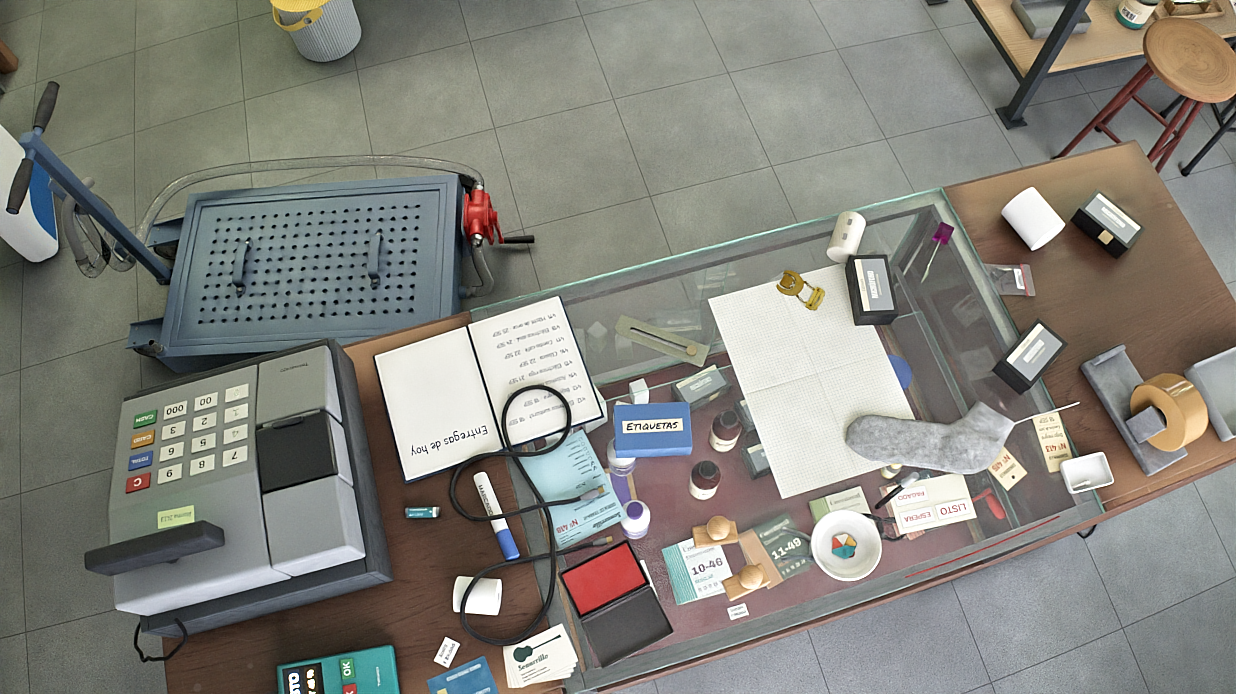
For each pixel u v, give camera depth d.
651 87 2.682
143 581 0.974
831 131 2.602
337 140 2.621
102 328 2.366
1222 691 1.897
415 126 2.636
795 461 1.198
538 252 2.439
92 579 2.068
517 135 2.612
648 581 1.120
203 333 2.153
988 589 2.027
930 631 1.991
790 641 1.991
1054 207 1.368
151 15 2.887
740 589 1.111
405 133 2.625
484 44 2.772
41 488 2.169
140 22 2.875
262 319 2.167
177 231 2.354
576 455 1.207
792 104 2.647
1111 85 2.681
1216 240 2.429
